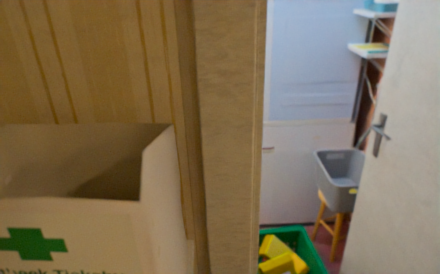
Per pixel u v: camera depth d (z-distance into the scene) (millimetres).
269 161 2009
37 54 302
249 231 398
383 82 1307
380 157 1382
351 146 2057
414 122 1164
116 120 336
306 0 1563
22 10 283
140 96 324
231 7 274
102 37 295
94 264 224
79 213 204
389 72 1265
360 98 2004
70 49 300
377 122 1376
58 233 212
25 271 233
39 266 229
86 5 282
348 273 1769
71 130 308
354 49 1590
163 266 271
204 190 368
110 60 306
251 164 351
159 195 279
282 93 1795
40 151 322
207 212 383
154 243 240
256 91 324
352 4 1576
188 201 389
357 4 1577
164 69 311
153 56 305
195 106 330
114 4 282
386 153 1339
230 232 399
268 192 2125
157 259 247
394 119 1268
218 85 307
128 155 320
